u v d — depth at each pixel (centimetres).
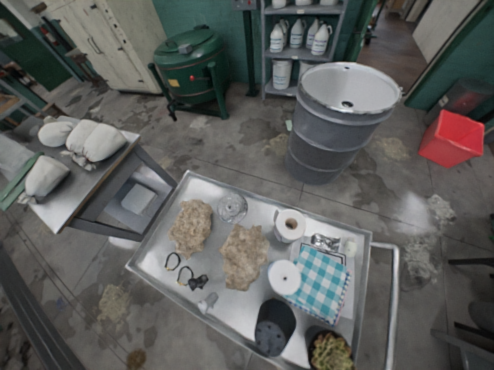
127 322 112.5
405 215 124.4
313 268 50.4
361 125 80.8
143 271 58.2
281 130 194.0
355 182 146.2
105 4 158.9
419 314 91.2
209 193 71.9
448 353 79.1
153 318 112.3
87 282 131.4
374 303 99.1
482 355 61.7
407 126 172.3
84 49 232.4
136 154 100.1
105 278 131.6
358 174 150.0
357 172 151.2
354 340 39.5
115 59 228.9
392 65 244.5
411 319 90.8
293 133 124.0
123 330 109.9
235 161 178.6
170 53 157.4
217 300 50.5
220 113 221.0
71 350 105.8
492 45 114.4
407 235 116.7
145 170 191.4
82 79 412.9
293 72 218.9
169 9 203.6
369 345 88.4
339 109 77.7
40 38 313.7
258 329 36.8
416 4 325.9
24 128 187.4
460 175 133.4
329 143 99.7
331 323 42.4
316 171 129.7
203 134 209.8
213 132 209.0
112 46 207.7
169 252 60.7
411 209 126.0
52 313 120.4
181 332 106.0
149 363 98.0
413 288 99.0
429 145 137.6
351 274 48.1
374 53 272.6
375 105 79.7
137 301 119.5
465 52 124.5
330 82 95.2
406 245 113.3
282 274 35.2
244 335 44.8
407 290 99.2
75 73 392.8
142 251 62.2
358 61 261.4
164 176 128.7
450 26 199.9
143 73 239.8
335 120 83.7
